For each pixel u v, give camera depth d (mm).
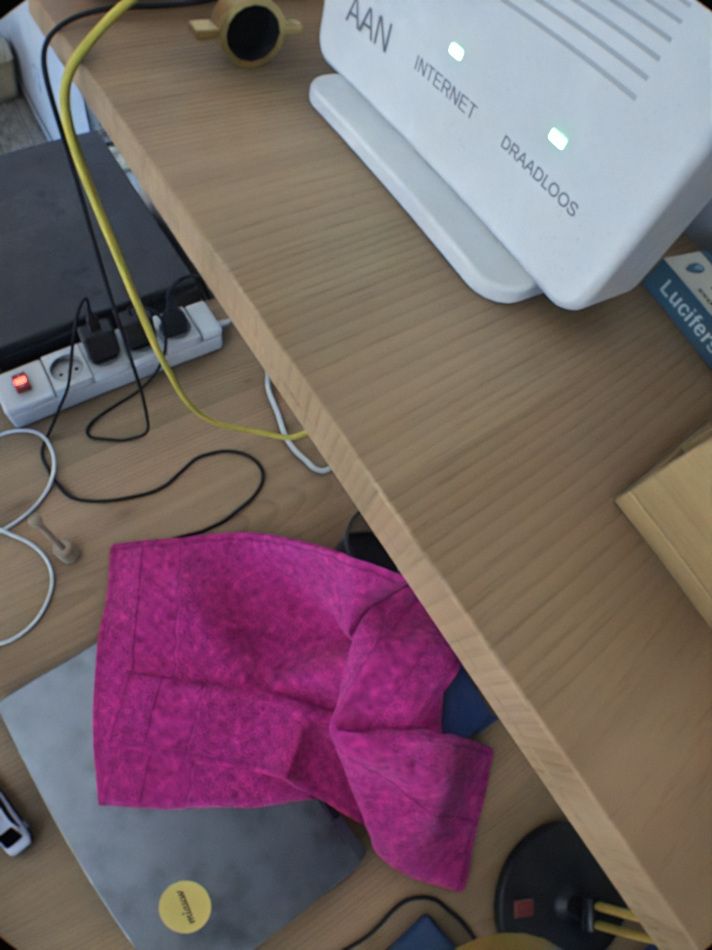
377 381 154
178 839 409
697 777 122
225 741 442
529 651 128
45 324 613
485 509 143
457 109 170
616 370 180
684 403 181
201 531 551
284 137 199
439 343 166
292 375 153
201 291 926
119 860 391
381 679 441
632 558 146
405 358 161
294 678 479
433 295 176
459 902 448
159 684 451
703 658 137
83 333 536
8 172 716
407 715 434
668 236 148
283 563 537
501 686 129
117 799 400
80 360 577
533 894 446
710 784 121
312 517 589
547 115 143
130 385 613
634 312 198
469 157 176
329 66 235
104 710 437
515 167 162
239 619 512
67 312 627
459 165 182
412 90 184
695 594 141
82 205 308
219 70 215
